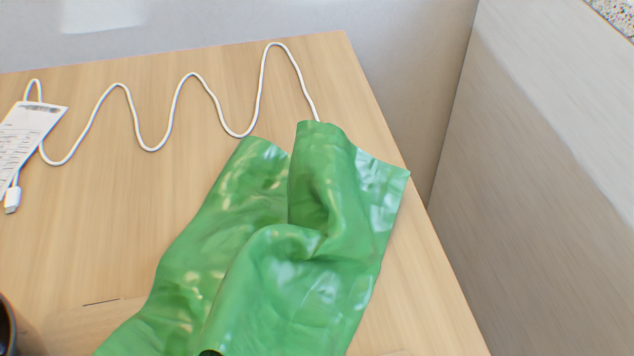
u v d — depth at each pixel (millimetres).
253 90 532
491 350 908
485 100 774
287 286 334
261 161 437
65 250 393
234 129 489
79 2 617
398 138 939
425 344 339
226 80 544
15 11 608
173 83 541
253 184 430
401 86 841
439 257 387
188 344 332
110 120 500
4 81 547
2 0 594
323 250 330
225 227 391
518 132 694
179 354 324
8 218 416
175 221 412
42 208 423
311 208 369
